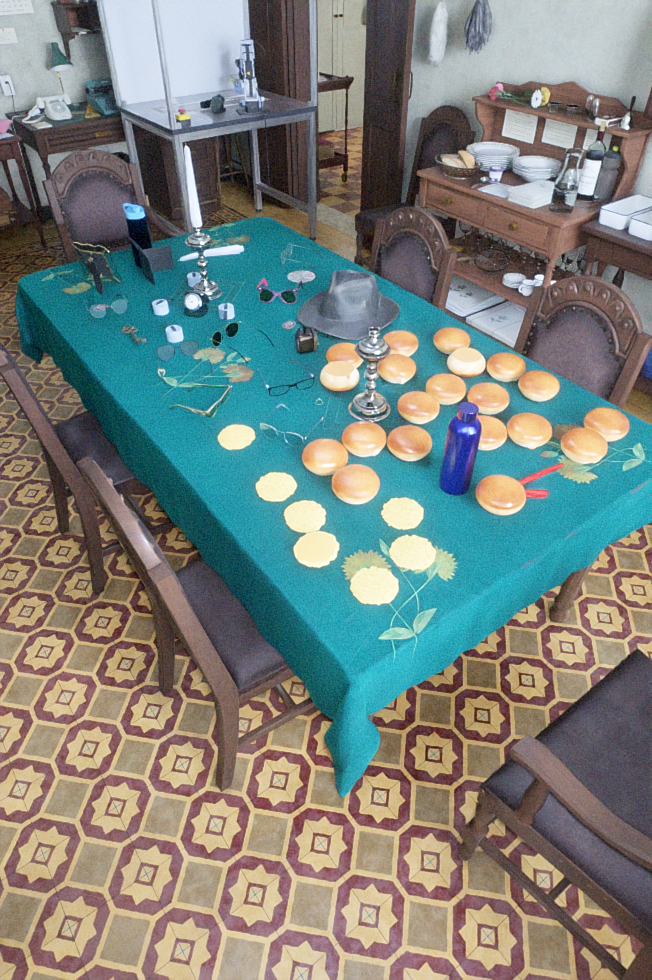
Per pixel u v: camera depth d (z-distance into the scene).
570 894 1.481
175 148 3.571
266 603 1.315
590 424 1.559
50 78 4.364
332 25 6.130
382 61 3.533
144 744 1.760
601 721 1.307
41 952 1.398
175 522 1.696
